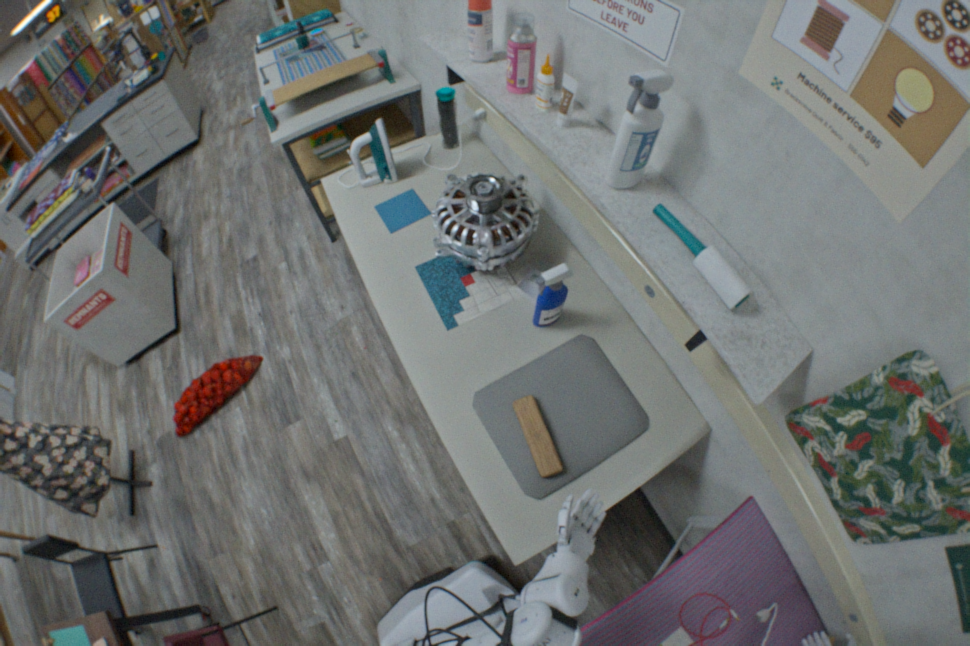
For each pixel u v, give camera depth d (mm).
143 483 1545
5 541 1041
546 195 1191
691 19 446
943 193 240
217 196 2533
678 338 858
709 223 662
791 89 377
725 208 609
